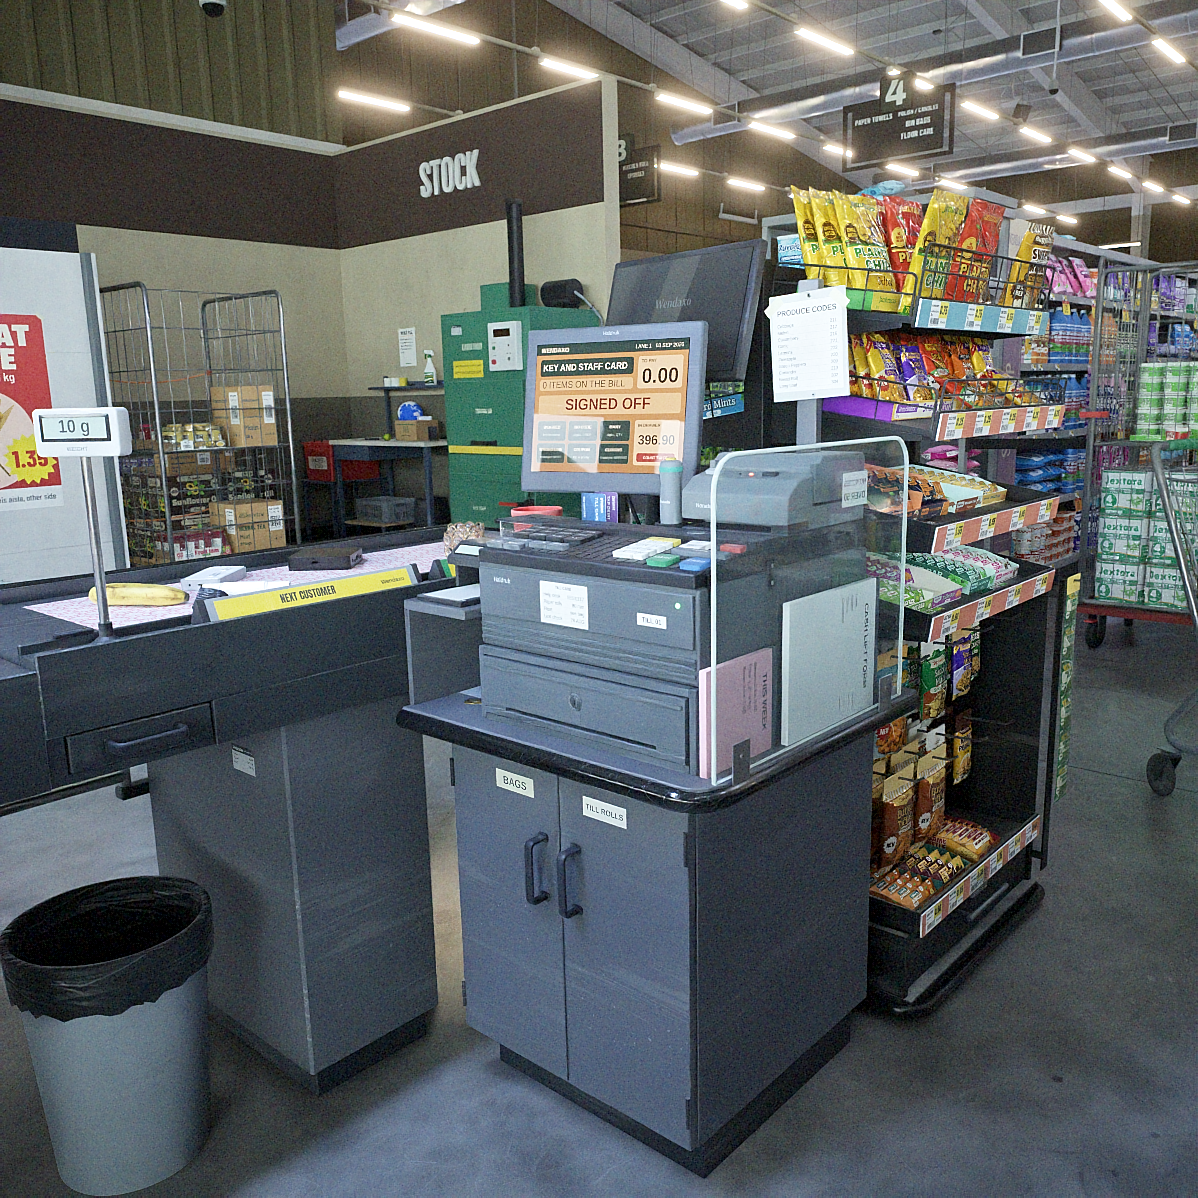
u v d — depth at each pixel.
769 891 1.627
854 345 1.912
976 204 1.882
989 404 1.995
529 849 1.620
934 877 2.124
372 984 1.864
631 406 1.814
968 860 2.244
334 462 8.478
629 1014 1.584
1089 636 4.749
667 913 1.498
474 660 1.867
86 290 4.637
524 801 1.666
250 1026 1.916
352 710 1.765
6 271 4.417
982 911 2.284
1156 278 7.433
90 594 1.747
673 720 1.421
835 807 1.758
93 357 4.698
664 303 1.974
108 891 1.770
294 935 1.750
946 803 2.564
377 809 1.828
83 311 4.663
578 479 1.872
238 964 1.907
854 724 1.639
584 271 7.164
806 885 1.714
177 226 7.842
